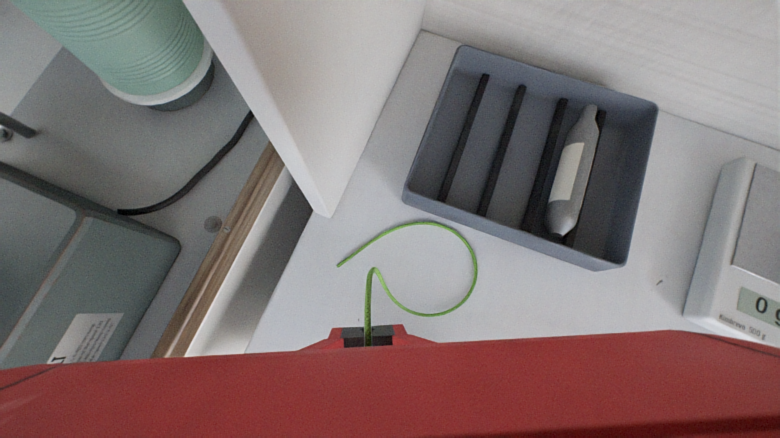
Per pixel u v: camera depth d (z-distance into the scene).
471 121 0.272
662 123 0.284
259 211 0.264
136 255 0.209
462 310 0.249
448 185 0.259
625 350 0.064
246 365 0.064
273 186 0.271
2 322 0.155
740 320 0.226
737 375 0.052
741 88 0.246
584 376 0.054
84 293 0.183
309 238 0.262
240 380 0.058
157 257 0.228
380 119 0.287
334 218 0.266
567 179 0.244
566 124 0.280
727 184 0.258
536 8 0.251
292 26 0.108
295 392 0.052
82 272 0.177
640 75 0.267
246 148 0.272
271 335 0.245
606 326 0.245
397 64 0.272
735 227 0.242
